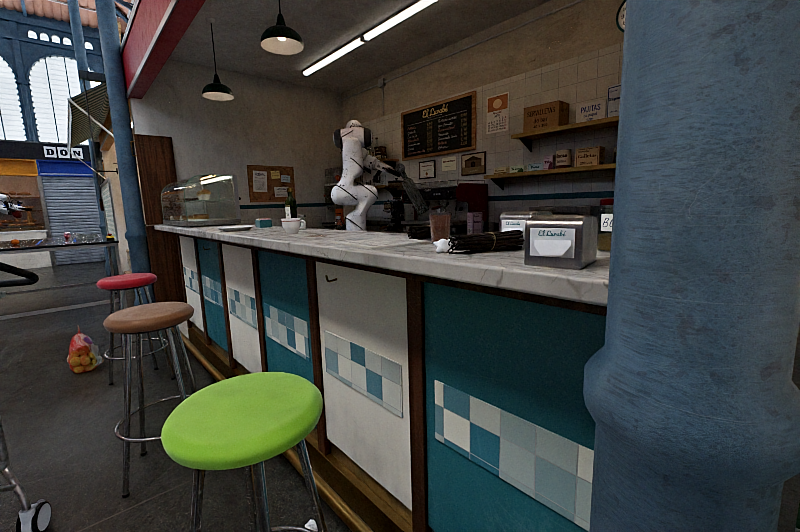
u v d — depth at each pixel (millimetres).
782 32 311
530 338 808
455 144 3915
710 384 367
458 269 715
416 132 4314
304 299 1603
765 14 312
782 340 355
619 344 434
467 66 3721
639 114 389
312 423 796
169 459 1809
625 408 405
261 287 1964
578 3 2893
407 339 1102
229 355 2533
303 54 3964
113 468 1758
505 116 3465
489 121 3599
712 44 331
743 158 332
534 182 3336
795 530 587
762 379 357
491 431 916
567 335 745
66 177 8769
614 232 445
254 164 4667
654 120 374
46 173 8541
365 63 4272
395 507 1310
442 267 746
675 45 351
